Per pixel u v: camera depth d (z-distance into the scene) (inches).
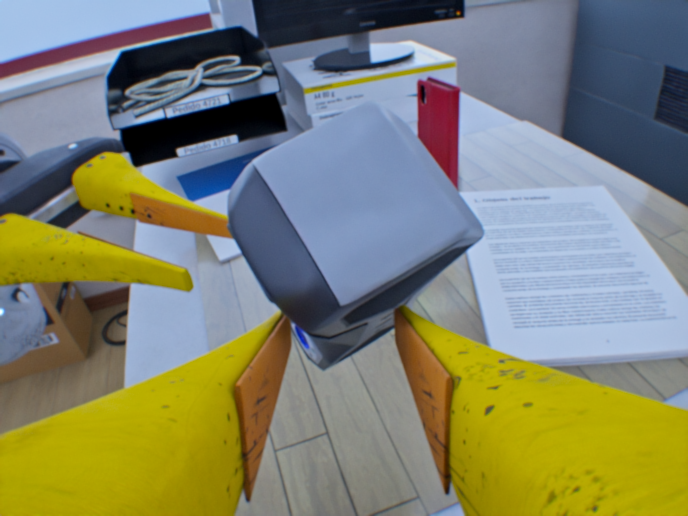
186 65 36.75
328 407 14.90
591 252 19.10
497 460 2.12
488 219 22.04
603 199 22.37
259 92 27.32
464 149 29.70
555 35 70.67
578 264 18.57
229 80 29.66
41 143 55.81
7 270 9.35
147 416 2.33
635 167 65.72
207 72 31.49
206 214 10.34
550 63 73.23
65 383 58.67
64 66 56.94
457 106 21.92
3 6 54.00
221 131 29.86
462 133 32.20
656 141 60.65
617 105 65.70
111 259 9.11
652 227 20.65
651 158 62.35
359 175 4.79
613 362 14.76
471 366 3.10
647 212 21.70
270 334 4.71
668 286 16.79
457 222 4.79
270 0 30.09
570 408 2.19
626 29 59.58
